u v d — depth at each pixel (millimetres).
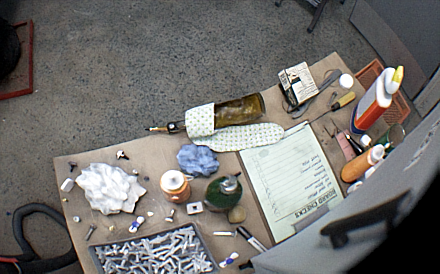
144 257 378
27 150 1460
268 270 144
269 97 694
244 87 1719
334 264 55
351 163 424
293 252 145
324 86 671
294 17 2137
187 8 2375
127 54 2057
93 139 1537
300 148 551
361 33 1852
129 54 2055
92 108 1718
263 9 2258
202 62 1926
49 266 471
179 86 1795
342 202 229
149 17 2341
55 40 2243
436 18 940
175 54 2010
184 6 2398
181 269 342
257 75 1774
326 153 520
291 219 403
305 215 398
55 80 1917
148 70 1925
